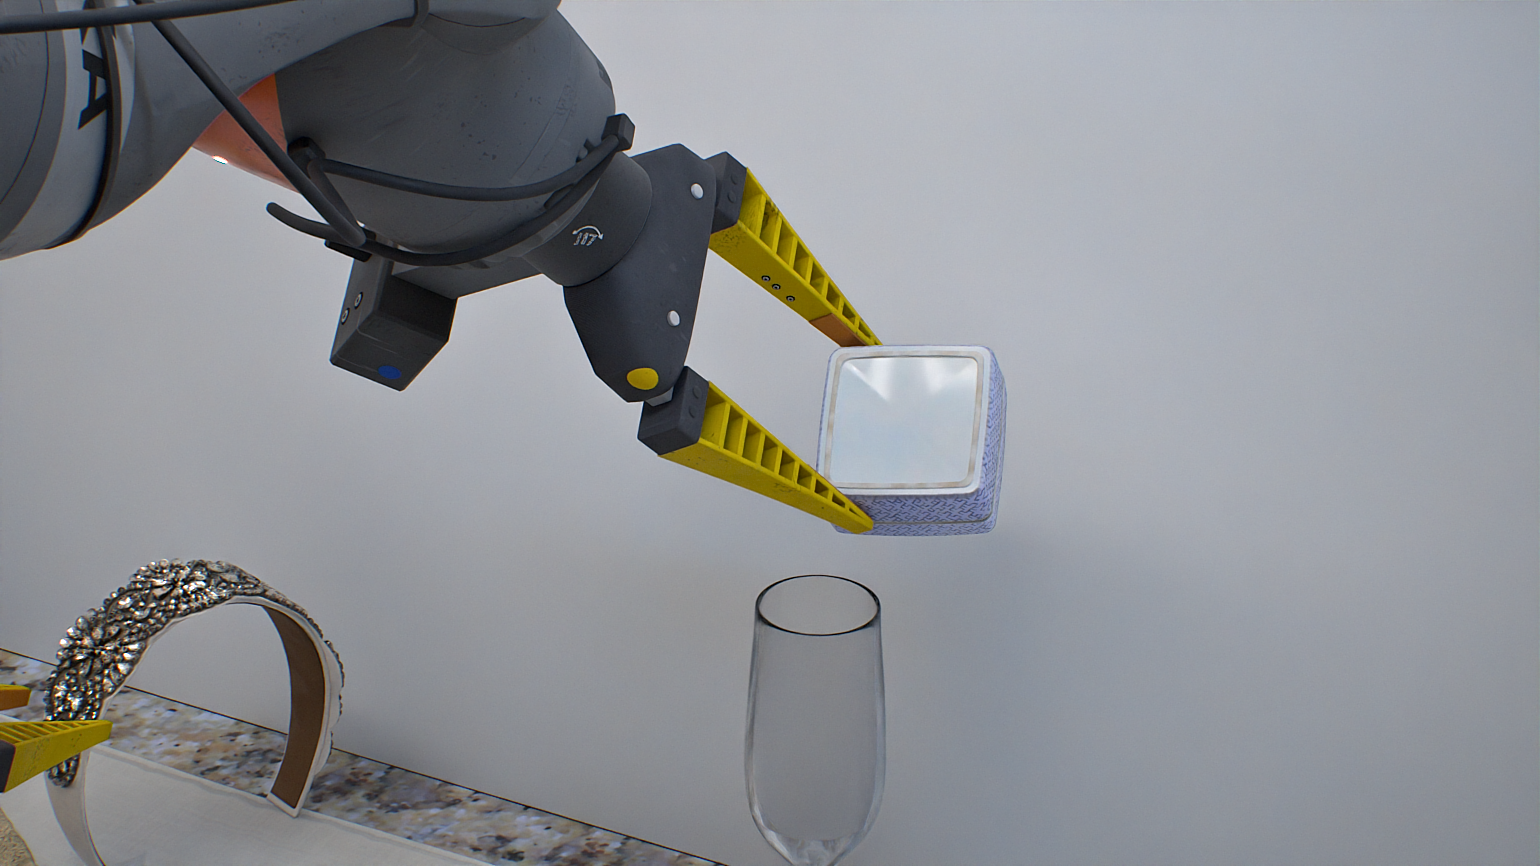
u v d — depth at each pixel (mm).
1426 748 1581
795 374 1655
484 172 1331
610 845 1801
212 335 1804
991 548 1643
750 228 1486
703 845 1788
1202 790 1642
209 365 1813
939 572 1661
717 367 1673
